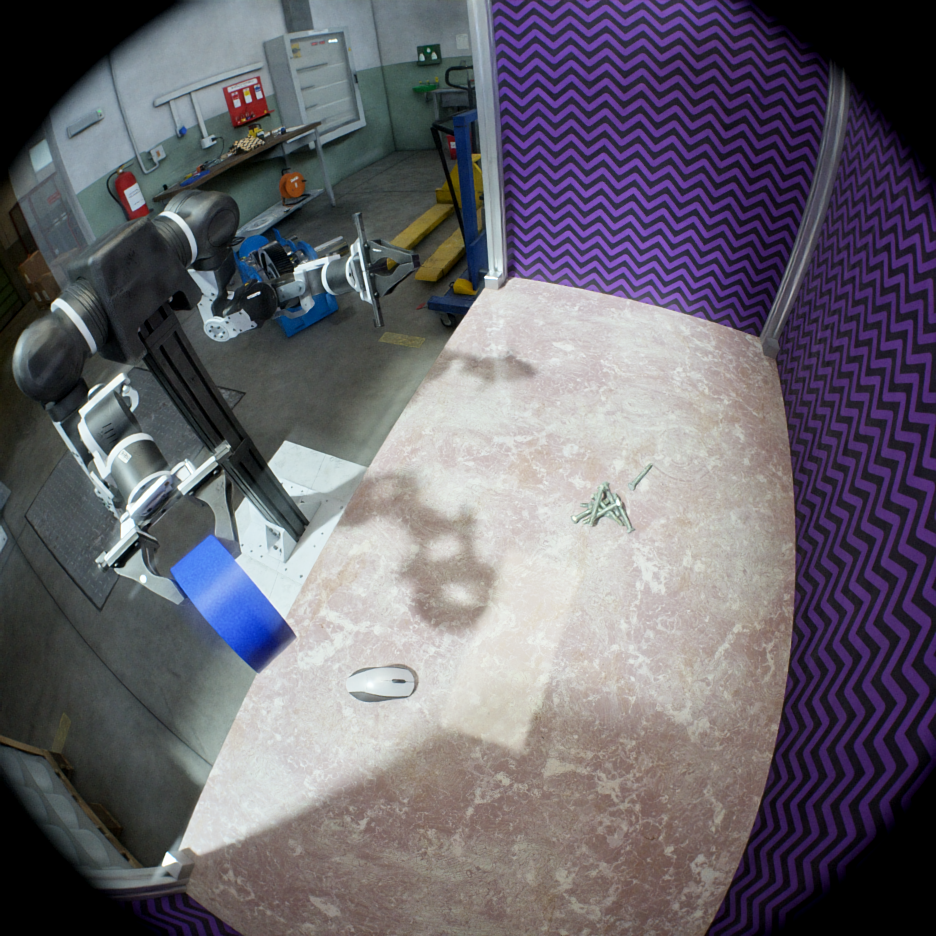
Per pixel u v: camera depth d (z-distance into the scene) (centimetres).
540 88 66.4
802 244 66.2
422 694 56.3
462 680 57.1
